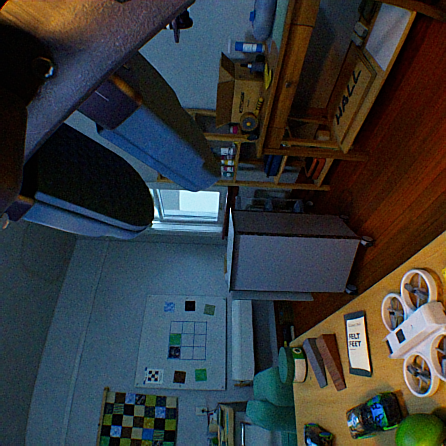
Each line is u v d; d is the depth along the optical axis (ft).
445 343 0.857
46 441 7.766
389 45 3.927
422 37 3.840
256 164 8.328
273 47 4.256
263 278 5.707
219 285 11.468
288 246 5.398
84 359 9.465
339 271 5.684
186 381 9.253
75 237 12.136
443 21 3.231
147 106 0.199
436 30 3.486
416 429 0.784
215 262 12.062
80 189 0.275
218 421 8.003
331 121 6.224
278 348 10.142
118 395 8.813
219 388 9.191
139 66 0.239
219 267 11.937
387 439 1.138
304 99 6.483
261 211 6.386
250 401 3.965
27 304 8.645
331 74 5.916
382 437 1.180
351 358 1.534
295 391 2.539
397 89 4.627
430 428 0.756
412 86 4.215
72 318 10.267
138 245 12.303
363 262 5.706
